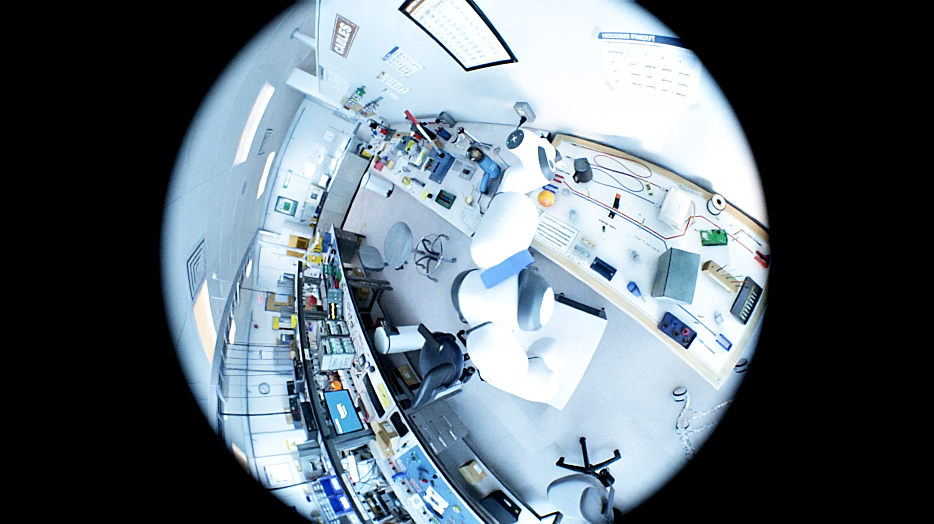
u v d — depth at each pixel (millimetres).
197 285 909
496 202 387
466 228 1143
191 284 786
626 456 729
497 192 524
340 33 573
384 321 2606
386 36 586
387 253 1956
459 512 676
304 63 1769
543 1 227
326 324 1872
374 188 3451
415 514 779
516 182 551
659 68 213
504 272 330
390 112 1999
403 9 381
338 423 1180
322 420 1061
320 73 1236
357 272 3284
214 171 899
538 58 459
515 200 370
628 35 192
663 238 496
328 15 410
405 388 1269
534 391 435
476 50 547
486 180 1044
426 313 2394
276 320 4404
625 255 588
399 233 1876
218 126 668
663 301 465
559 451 1077
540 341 768
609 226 643
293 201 4569
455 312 2111
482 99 943
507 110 935
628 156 606
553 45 369
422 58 729
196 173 613
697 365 319
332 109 3937
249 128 1300
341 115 4128
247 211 2539
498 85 742
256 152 1944
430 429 1233
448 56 653
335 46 720
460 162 1299
